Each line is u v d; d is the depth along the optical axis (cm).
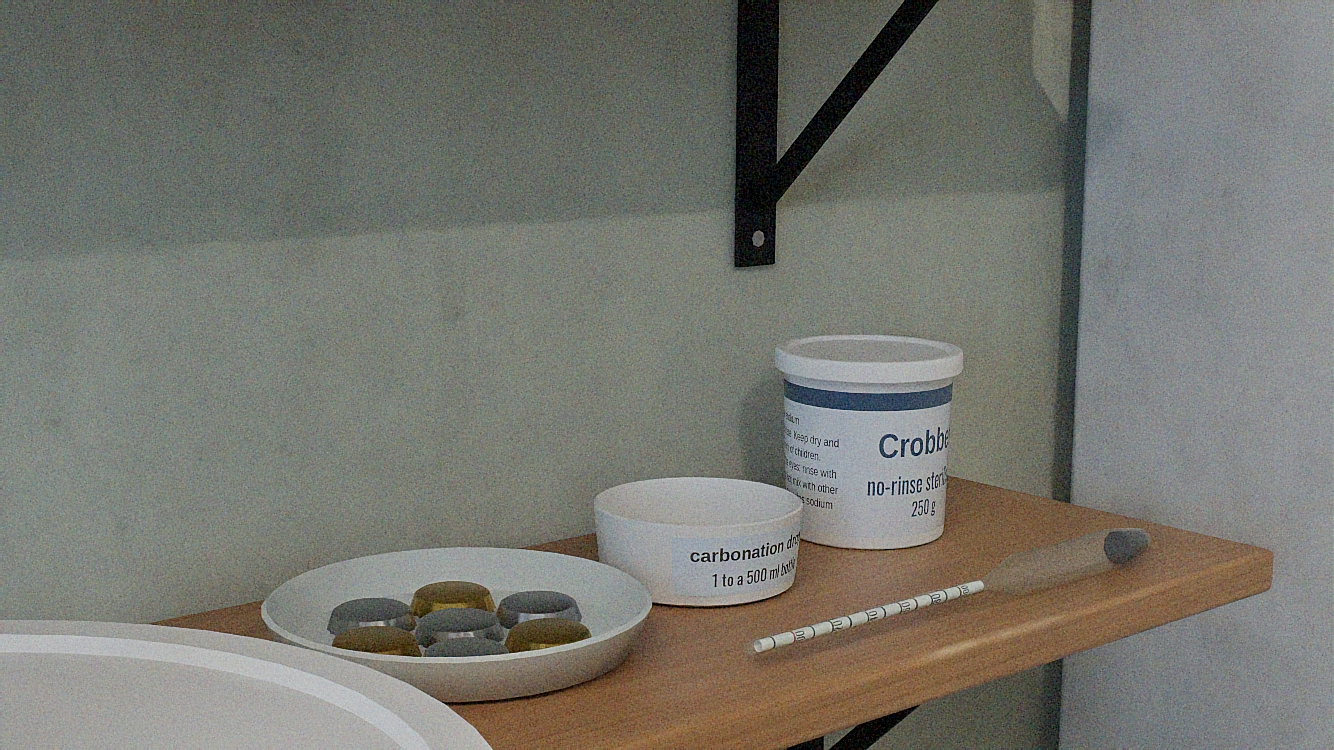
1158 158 98.3
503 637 68.8
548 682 63.4
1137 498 101.6
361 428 77.2
